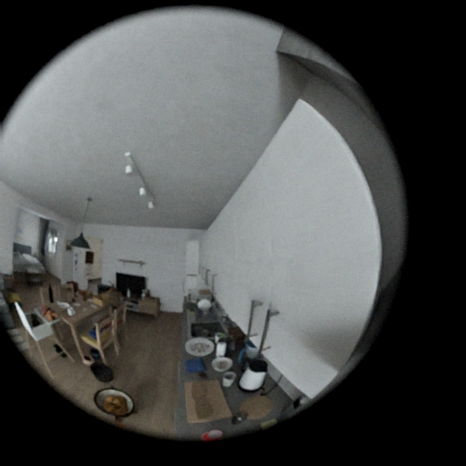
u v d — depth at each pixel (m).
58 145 0.521
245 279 0.478
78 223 3.539
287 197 0.265
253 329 0.321
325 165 0.130
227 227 0.795
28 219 2.071
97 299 1.462
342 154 0.082
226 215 0.828
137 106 0.484
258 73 0.246
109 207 2.118
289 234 0.256
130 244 3.521
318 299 0.128
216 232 1.104
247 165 1.014
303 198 0.208
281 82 0.243
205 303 1.631
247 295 0.434
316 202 0.169
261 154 0.848
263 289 0.336
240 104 0.472
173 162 1.043
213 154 0.931
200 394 0.228
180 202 1.911
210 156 0.957
